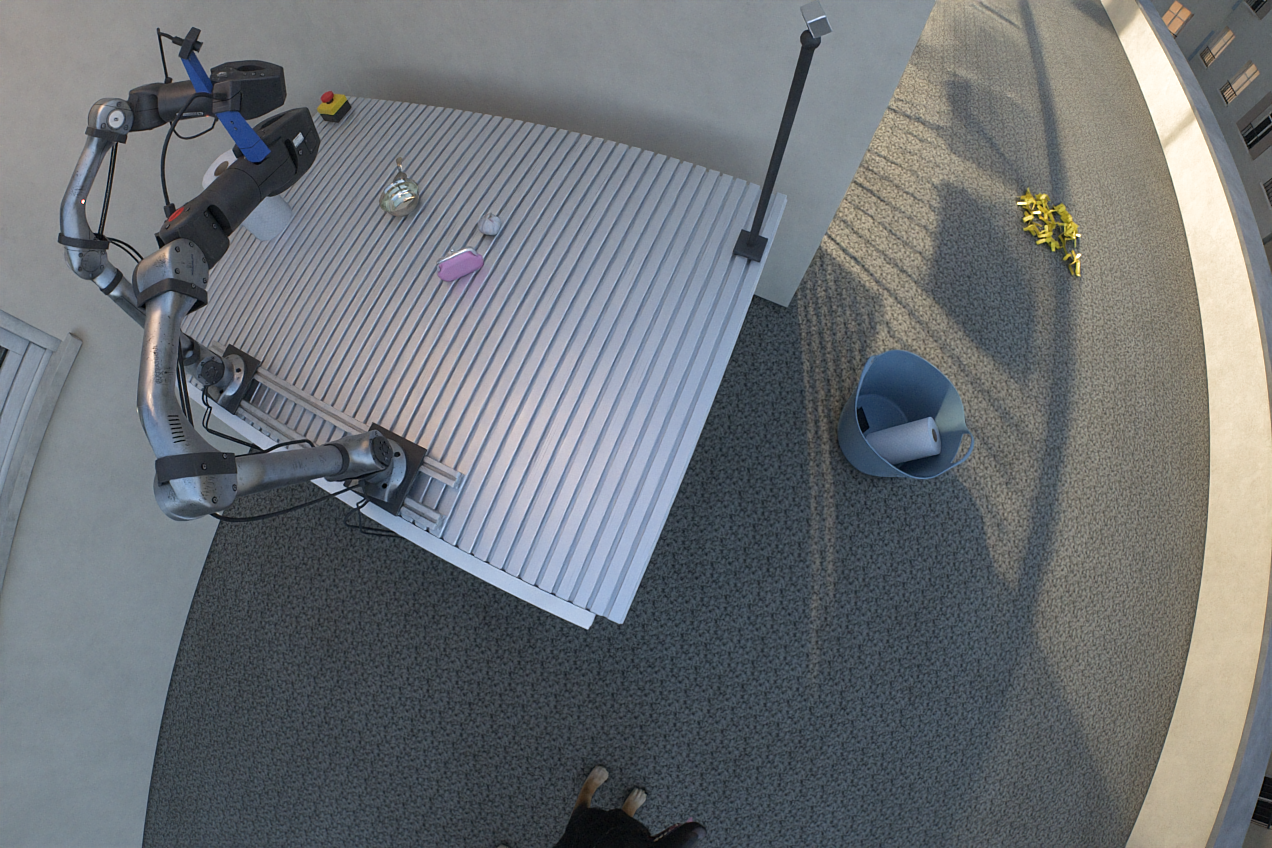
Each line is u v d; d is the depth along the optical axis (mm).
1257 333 1362
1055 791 1258
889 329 1783
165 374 345
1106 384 1710
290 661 1478
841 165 1094
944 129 2101
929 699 1416
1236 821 721
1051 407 1687
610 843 865
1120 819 1164
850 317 1798
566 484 856
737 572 1562
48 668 824
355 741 1404
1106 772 1247
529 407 894
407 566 1579
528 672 1484
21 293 632
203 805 1273
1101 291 1842
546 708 1452
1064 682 1386
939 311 1804
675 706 1449
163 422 333
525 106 1322
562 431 882
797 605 1527
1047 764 1297
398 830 1312
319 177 1079
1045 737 1332
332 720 1423
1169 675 1331
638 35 962
